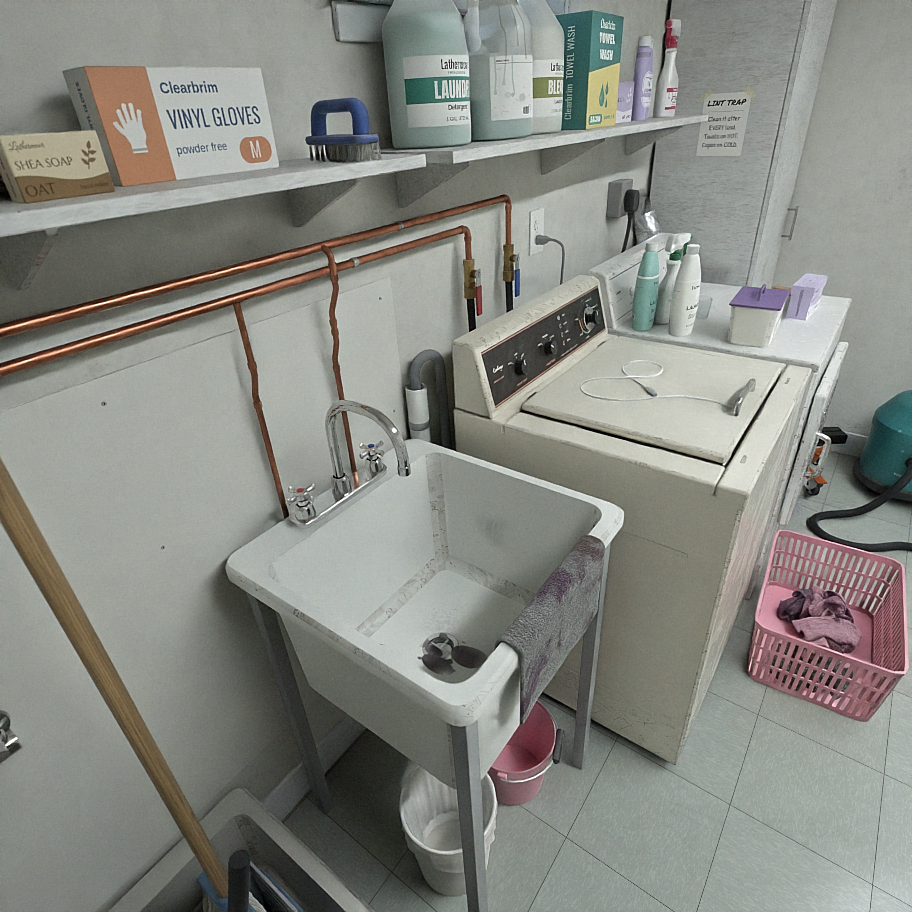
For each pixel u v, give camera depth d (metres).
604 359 1.586
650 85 1.846
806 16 1.837
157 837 1.170
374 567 1.289
